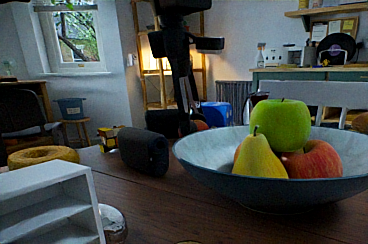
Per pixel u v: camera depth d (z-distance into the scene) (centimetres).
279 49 253.2
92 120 319.9
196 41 55.7
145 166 49.0
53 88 308.1
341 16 257.9
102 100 311.1
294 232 32.7
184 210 38.1
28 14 281.8
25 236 20.7
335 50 252.2
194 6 50.8
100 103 312.4
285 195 28.2
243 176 27.4
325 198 29.1
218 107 73.0
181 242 29.7
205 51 56.4
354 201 39.8
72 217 22.8
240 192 29.7
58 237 21.2
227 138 49.1
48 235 21.5
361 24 251.8
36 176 18.1
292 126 34.5
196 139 45.0
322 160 35.5
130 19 291.8
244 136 50.3
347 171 41.2
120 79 302.1
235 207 38.7
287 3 278.6
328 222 34.6
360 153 41.9
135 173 51.7
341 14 257.4
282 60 254.9
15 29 286.4
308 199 28.9
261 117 35.3
